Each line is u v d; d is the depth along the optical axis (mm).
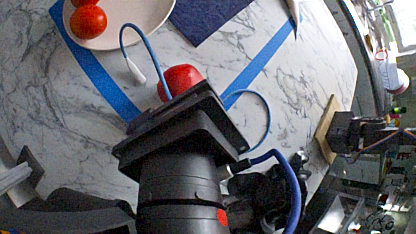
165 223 57
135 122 134
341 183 1996
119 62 221
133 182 208
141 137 114
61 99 177
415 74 581
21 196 103
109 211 51
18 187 111
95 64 205
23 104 138
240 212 270
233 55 296
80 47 196
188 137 112
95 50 190
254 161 105
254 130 298
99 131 199
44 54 165
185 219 60
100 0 203
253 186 278
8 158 128
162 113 125
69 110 182
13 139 114
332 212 1508
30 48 149
